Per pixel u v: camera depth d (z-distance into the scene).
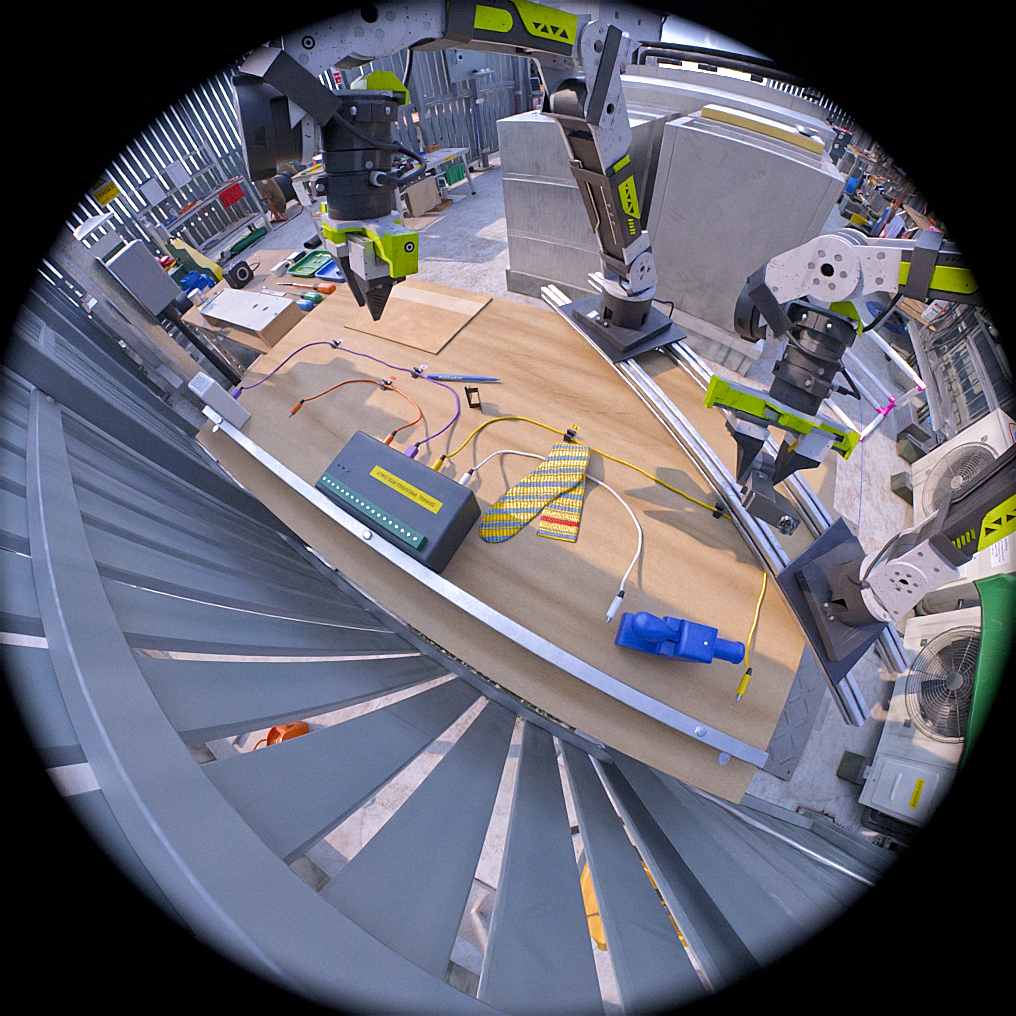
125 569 0.260
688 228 1.089
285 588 0.687
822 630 0.340
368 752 0.314
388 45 0.105
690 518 0.462
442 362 0.618
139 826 0.077
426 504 0.424
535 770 0.527
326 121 0.130
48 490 0.188
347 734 0.323
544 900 0.199
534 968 0.122
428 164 2.074
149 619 0.235
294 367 0.673
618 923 0.189
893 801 0.545
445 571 0.467
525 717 0.875
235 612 0.399
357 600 1.044
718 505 0.451
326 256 0.969
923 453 1.166
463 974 0.645
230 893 0.075
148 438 0.534
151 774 0.099
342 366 0.649
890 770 0.624
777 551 0.401
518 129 0.998
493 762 0.476
